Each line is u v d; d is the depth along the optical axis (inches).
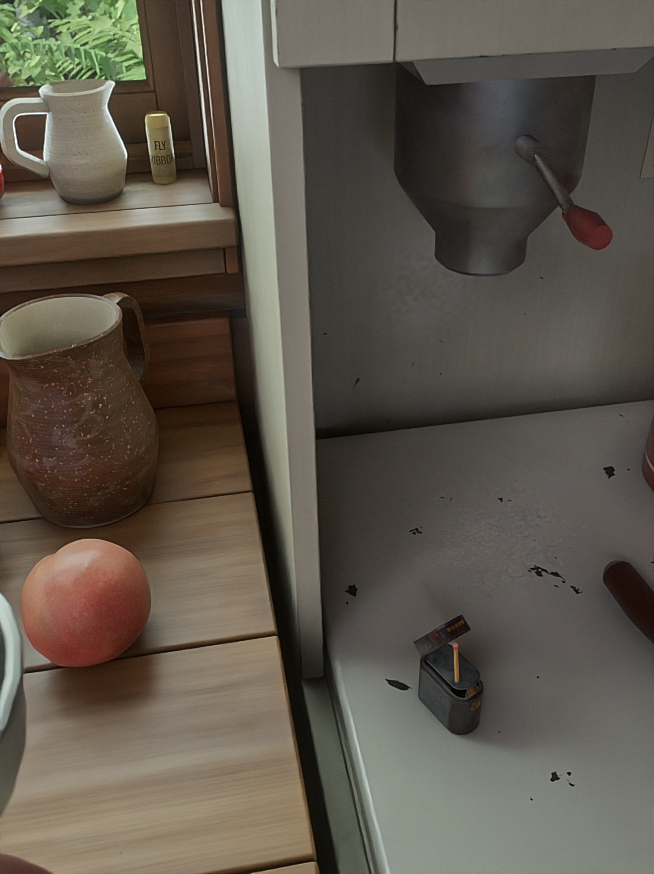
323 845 24.45
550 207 22.81
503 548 28.22
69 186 28.76
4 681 8.99
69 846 18.12
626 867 19.34
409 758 21.75
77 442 24.54
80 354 23.50
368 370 33.43
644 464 31.26
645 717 22.66
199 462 29.50
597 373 35.57
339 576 27.26
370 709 23.01
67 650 20.76
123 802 18.95
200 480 28.65
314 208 29.42
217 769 19.59
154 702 21.17
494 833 20.06
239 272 30.96
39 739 20.34
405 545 28.42
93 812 18.76
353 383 33.64
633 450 32.68
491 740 22.15
